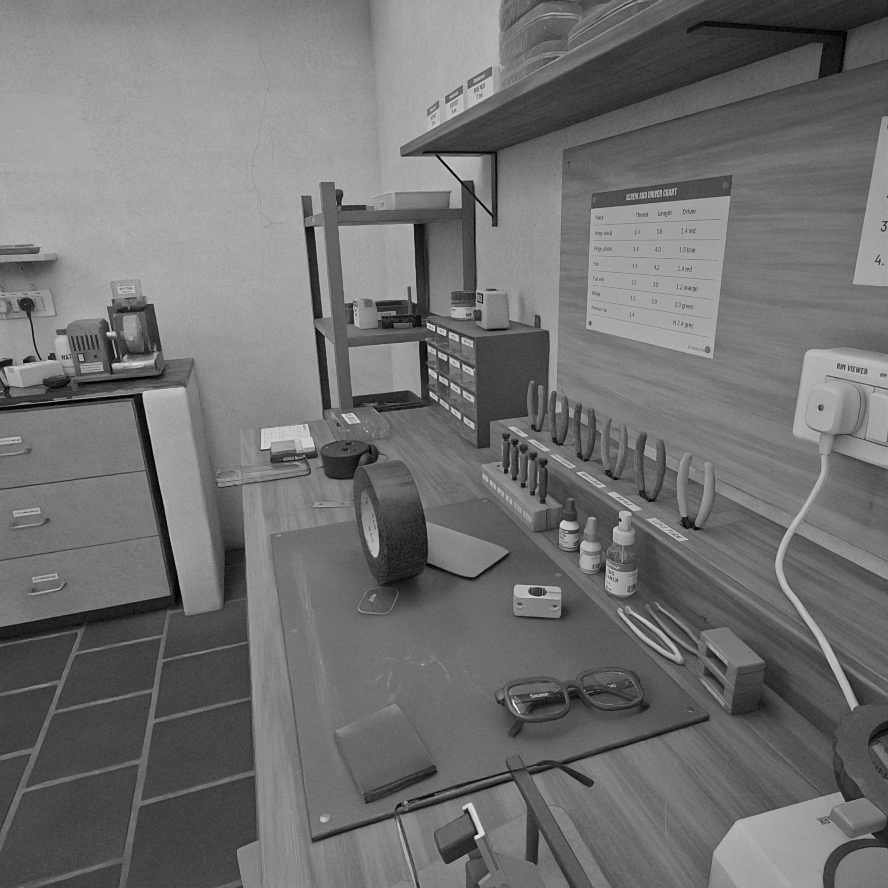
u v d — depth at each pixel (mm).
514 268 1301
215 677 1802
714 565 631
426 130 1726
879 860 344
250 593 744
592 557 750
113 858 1280
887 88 525
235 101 2080
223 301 2254
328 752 503
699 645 567
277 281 2291
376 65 2142
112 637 2004
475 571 753
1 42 1851
